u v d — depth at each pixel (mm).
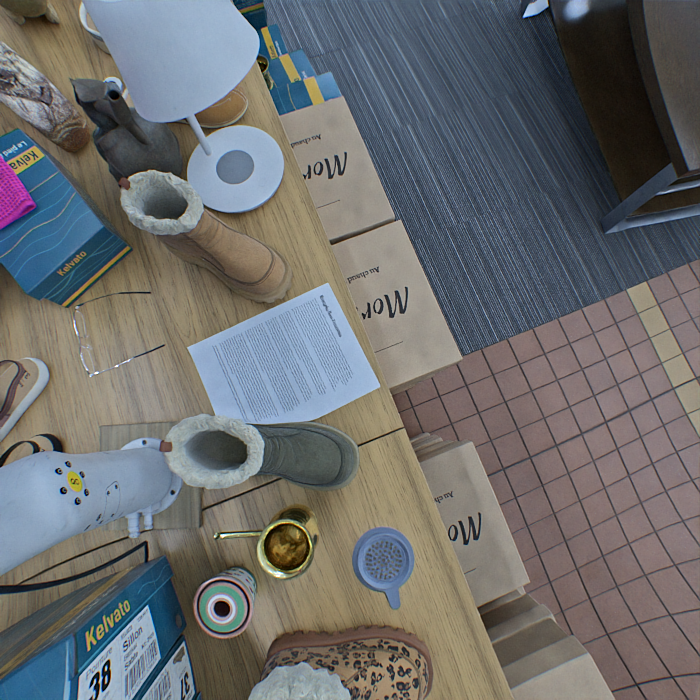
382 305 805
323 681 482
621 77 1593
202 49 453
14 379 638
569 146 1711
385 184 1664
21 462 384
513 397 1499
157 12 419
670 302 1577
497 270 1595
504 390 1504
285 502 666
